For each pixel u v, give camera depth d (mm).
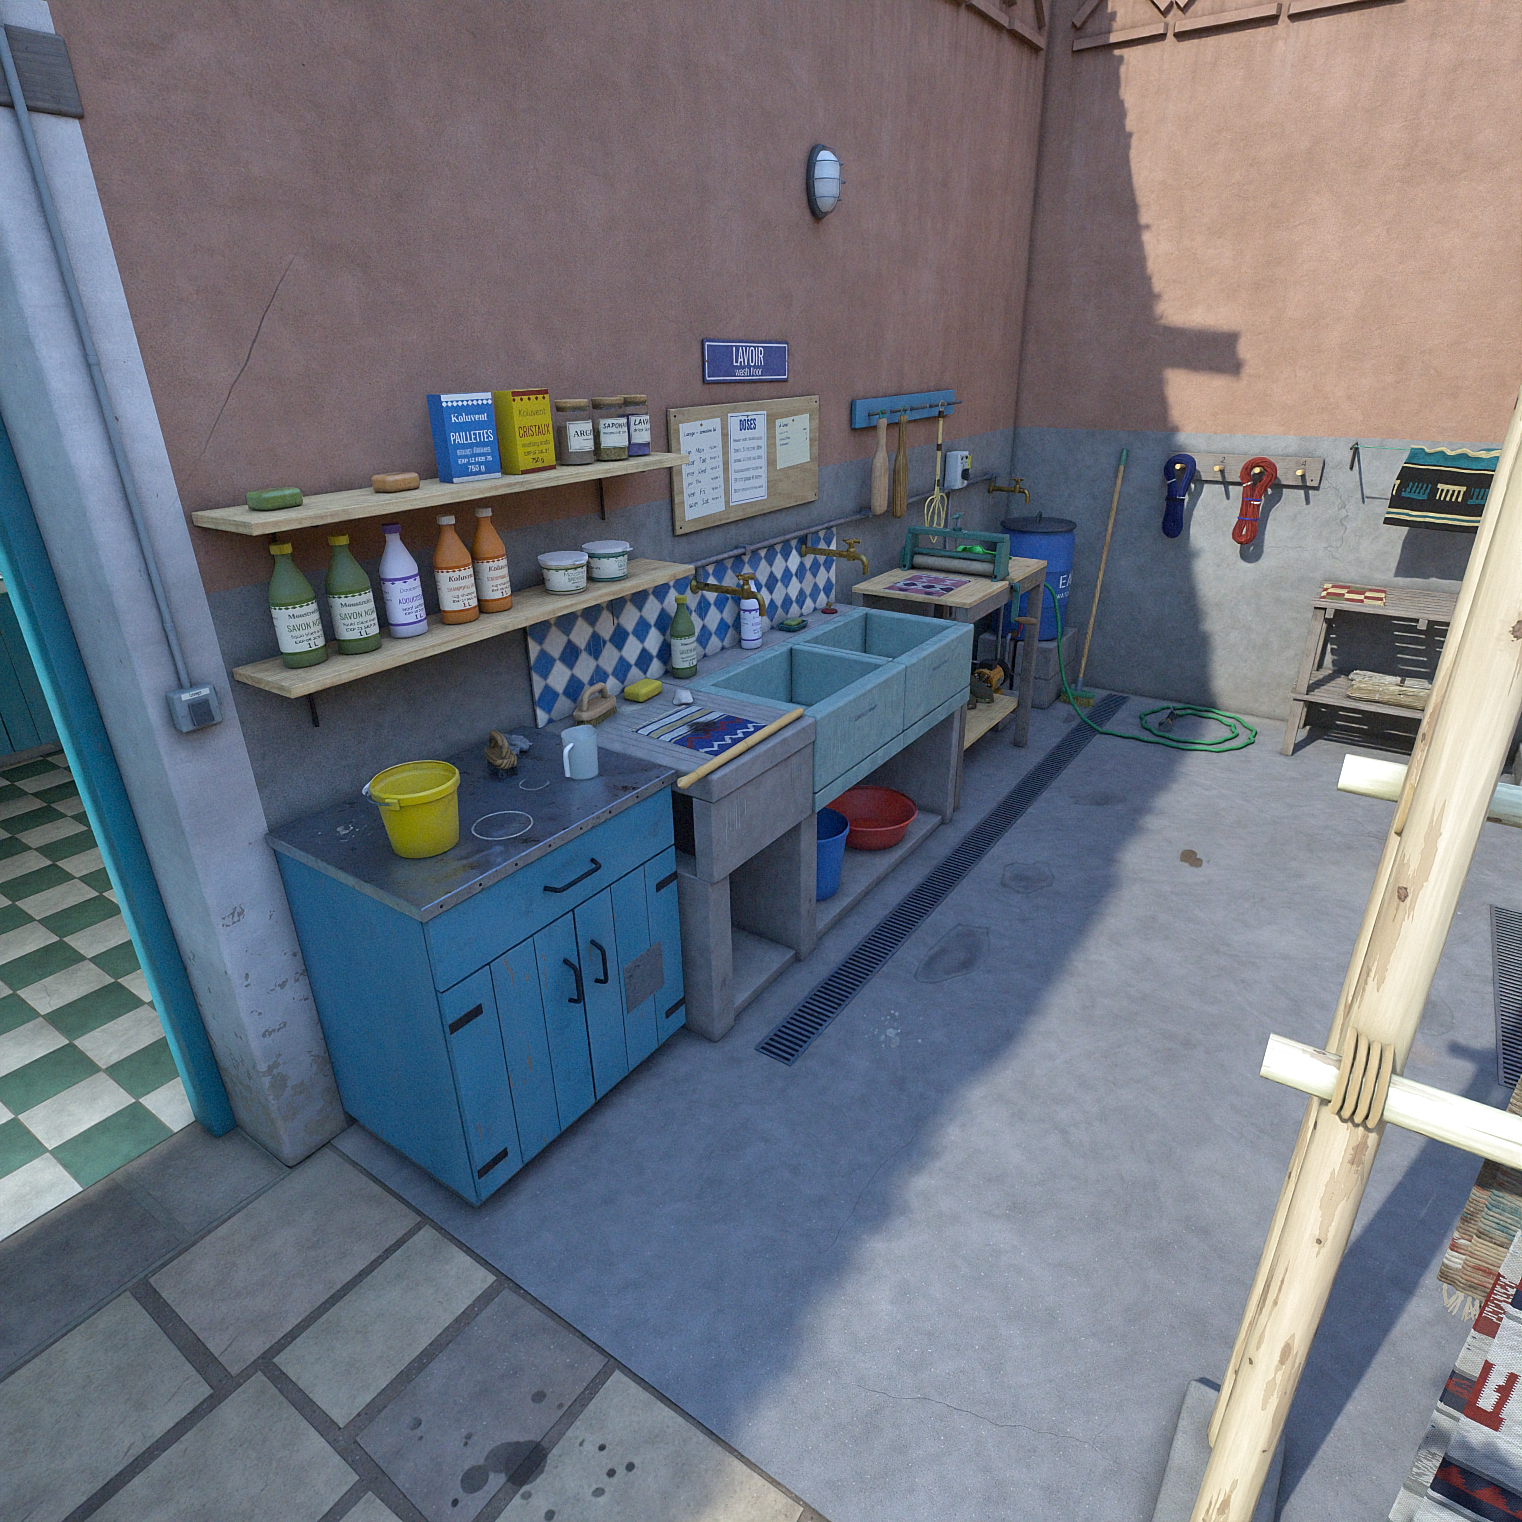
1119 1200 2069
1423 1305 1834
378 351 1926
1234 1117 2284
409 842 1817
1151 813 3758
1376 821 3665
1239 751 4308
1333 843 3512
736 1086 2407
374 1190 2127
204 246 1623
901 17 3218
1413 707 3939
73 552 1660
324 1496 1559
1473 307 3712
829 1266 1932
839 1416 1661
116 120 1483
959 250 3949
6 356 1538
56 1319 1855
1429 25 3510
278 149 1686
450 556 2019
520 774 2198
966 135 3780
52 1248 2002
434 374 2044
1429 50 3533
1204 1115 2292
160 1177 2172
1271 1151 2187
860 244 3317
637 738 2441
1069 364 4635
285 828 1966
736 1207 2069
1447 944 2918
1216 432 4373
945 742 3566
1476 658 792
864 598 3694
